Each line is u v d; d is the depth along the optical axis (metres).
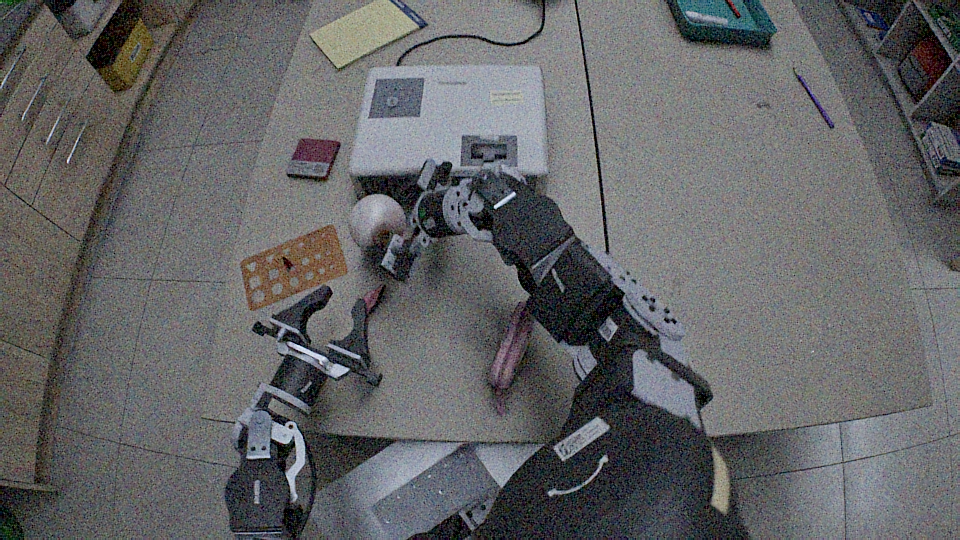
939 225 1.534
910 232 1.523
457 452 0.834
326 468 1.263
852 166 0.768
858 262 0.687
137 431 1.292
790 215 0.725
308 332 0.664
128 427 1.296
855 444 1.223
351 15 0.931
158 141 1.770
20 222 1.105
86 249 1.499
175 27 1.869
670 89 0.837
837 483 1.179
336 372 0.522
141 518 1.177
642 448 0.161
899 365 0.612
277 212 0.746
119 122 1.573
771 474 1.213
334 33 0.908
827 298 0.664
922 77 1.601
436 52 0.882
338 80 0.861
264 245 0.722
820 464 1.210
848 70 1.888
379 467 0.834
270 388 0.489
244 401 0.624
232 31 2.037
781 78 0.857
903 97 1.731
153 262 1.537
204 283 1.500
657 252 0.703
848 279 0.676
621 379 0.247
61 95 1.231
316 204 0.750
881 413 0.584
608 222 0.725
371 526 0.789
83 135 1.376
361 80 0.858
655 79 0.847
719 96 0.831
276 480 0.407
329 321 0.671
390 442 1.294
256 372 0.641
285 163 0.785
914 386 0.595
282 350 0.529
